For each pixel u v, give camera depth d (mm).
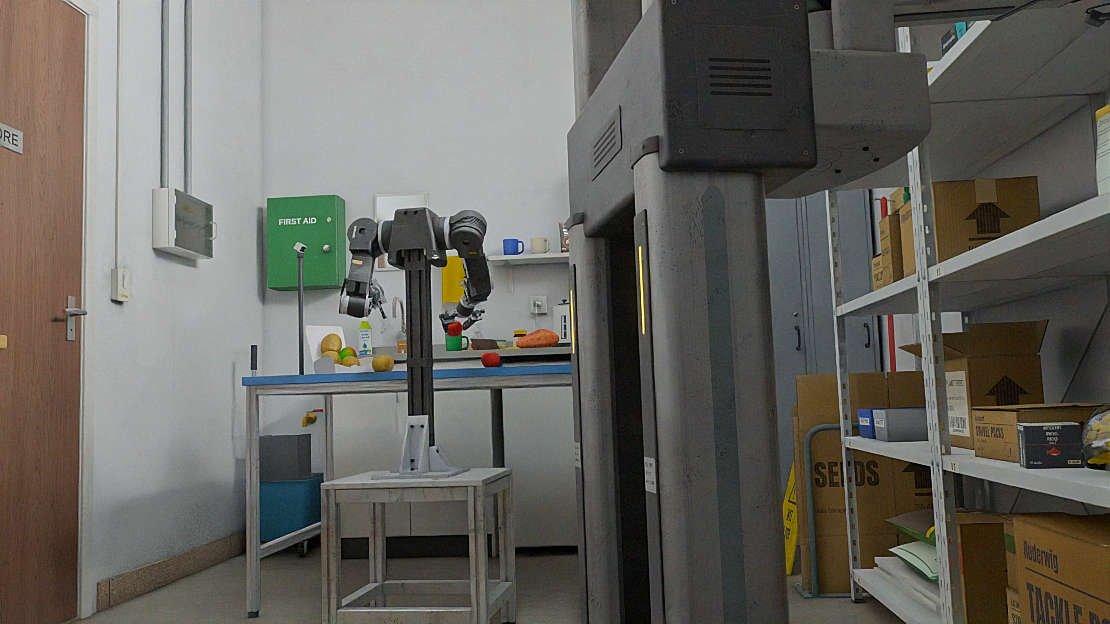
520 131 4757
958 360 2250
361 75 4849
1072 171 2318
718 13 866
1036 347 2176
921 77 1016
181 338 3880
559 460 4017
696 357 849
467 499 2424
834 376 3101
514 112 4768
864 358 4068
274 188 4828
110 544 3290
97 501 3221
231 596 3369
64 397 3062
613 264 1207
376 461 4060
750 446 850
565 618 2849
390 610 2428
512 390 4061
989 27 1703
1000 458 1858
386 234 2680
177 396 3824
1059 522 1617
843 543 3049
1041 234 1512
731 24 867
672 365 847
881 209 3764
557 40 4786
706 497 837
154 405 3636
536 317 4551
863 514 3053
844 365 3009
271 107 4870
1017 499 2703
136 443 3492
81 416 3149
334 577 2455
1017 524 1694
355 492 2470
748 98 861
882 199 3761
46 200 3011
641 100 922
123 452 3400
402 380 3035
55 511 2988
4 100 2825
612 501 1176
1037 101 2164
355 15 4882
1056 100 2162
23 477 2838
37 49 2998
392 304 4443
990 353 2186
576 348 1208
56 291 3043
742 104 859
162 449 3684
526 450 4032
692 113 851
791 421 4066
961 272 1936
